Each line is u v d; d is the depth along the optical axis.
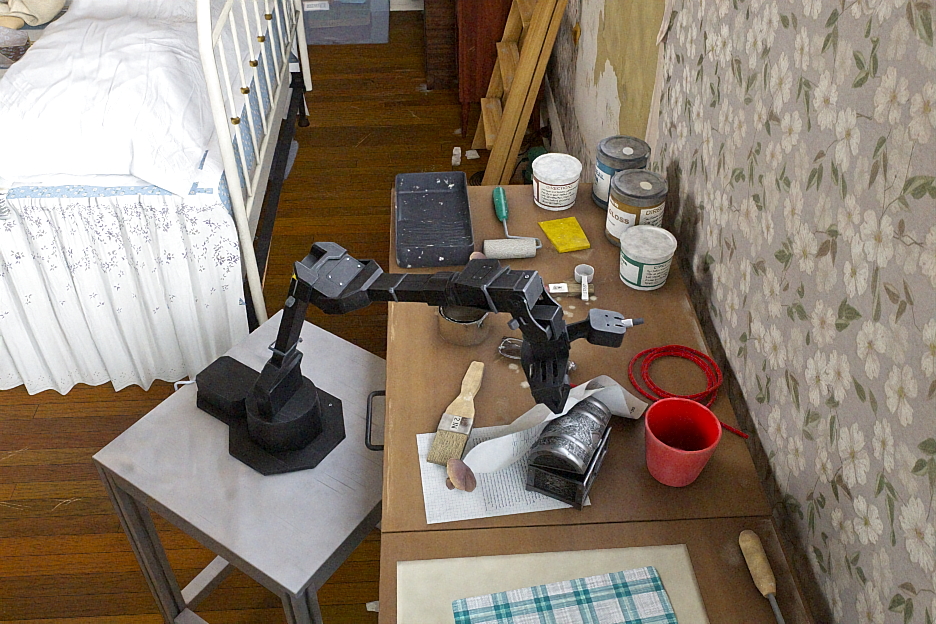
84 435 2.401
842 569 1.103
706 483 1.277
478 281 1.115
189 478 1.477
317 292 1.220
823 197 1.121
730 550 1.190
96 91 2.210
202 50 1.959
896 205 0.945
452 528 1.219
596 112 2.625
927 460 0.902
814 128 1.140
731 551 1.189
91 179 2.205
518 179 3.404
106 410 2.473
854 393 1.055
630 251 1.574
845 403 1.080
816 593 1.183
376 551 2.117
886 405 0.981
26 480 2.283
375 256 3.024
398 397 1.411
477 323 1.475
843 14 1.050
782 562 1.176
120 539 2.144
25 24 2.941
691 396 1.399
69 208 2.180
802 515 1.221
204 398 1.597
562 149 3.243
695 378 1.443
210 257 2.276
